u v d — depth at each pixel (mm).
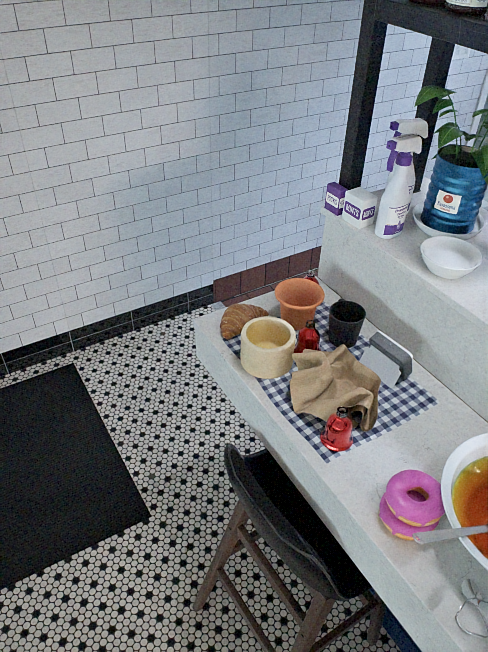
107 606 1694
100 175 2135
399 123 1169
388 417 1122
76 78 1877
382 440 1078
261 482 1264
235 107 2275
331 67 2406
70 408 2302
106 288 2466
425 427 1105
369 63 1104
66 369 2478
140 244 2425
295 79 2346
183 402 2353
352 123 1201
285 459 1140
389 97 2690
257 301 1411
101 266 2384
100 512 1937
